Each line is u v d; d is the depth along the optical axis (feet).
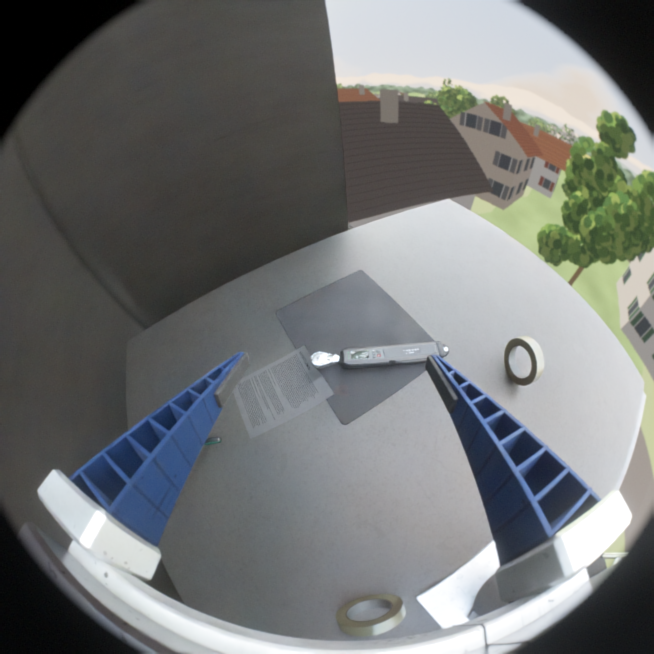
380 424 1.429
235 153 2.106
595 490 0.660
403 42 13.799
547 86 7.646
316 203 3.147
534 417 1.231
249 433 1.469
